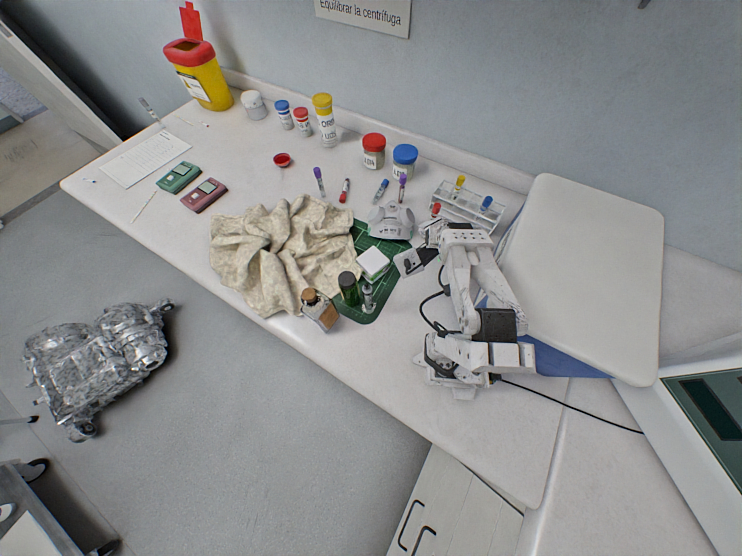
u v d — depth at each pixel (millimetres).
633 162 448
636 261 320
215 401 1195
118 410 1179
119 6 837
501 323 193
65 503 1020
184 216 574
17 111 2379
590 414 378
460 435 371
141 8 791
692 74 337
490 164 576
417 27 458
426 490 831
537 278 310
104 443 1118
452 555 520
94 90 1603
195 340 1332
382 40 506
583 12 345
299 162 655
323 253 513
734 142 365
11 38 993
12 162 2027
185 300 1440
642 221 350
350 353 428
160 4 736
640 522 323
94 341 1087
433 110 565
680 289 476
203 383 1232
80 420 1069
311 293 330
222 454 1096
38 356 1050
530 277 311
